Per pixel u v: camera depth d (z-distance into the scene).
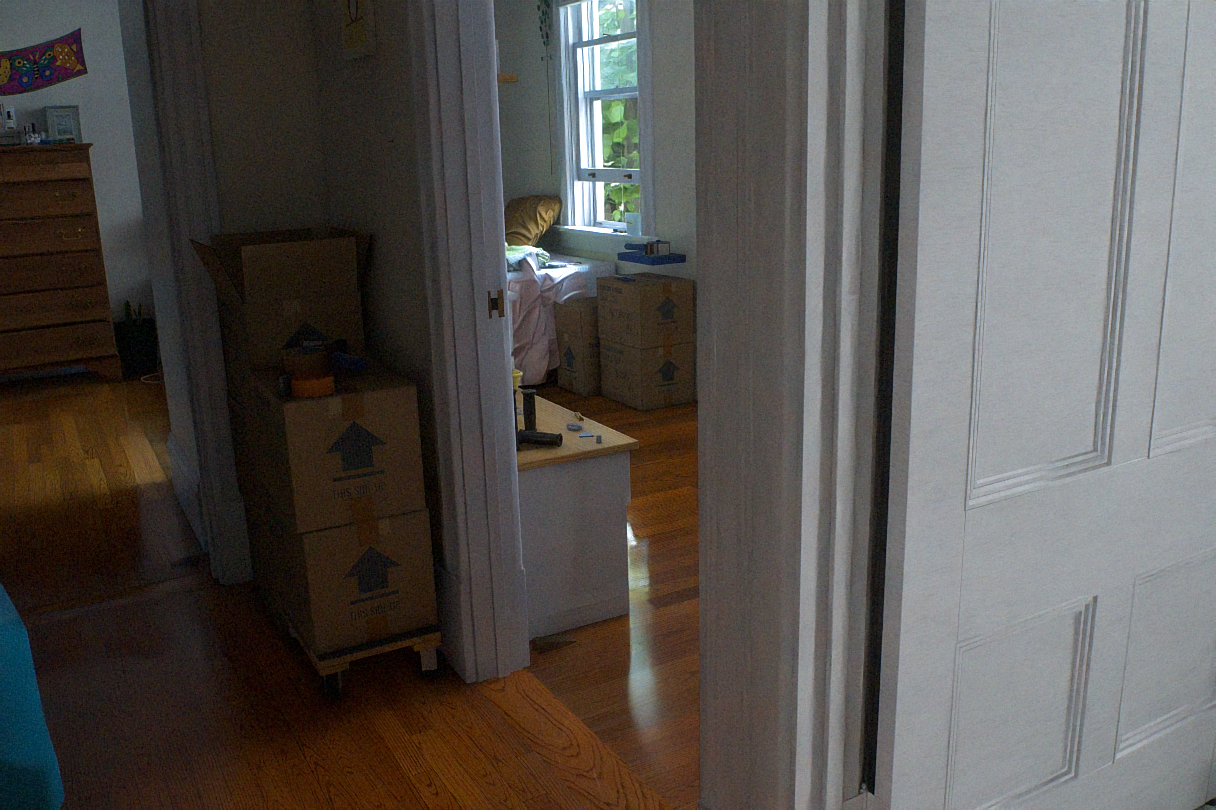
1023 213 1.406
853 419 1.359
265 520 2.831
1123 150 1.477
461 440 2.429
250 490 2.953
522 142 6.589
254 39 2.941
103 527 3.726
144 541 3.582
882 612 1.558
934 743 1.524
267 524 2.703
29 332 5.752
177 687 2.594
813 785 1.483
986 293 1.394
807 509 1.366
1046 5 1.350
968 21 1.271
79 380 6.189
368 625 2.486
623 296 5.074
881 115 1.294
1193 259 1.622
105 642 2.842
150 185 3.463
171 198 2.920
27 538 3.636
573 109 6.014
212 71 2.904
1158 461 1.663
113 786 2.185
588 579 2.850
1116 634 1.706
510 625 2.592
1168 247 1.562
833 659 1.433
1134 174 1.490
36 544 3.577
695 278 5.137
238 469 3.065
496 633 2.564
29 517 3.849
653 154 5.293
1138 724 1.824
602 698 2.495
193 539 3.589
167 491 4.106
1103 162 1.467
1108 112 1.452
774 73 1.245
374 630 2.496
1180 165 1.543
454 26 2.219
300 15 2.988
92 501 4.010
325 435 2.341
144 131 3.407
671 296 5.036
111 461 4.529
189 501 3.632
